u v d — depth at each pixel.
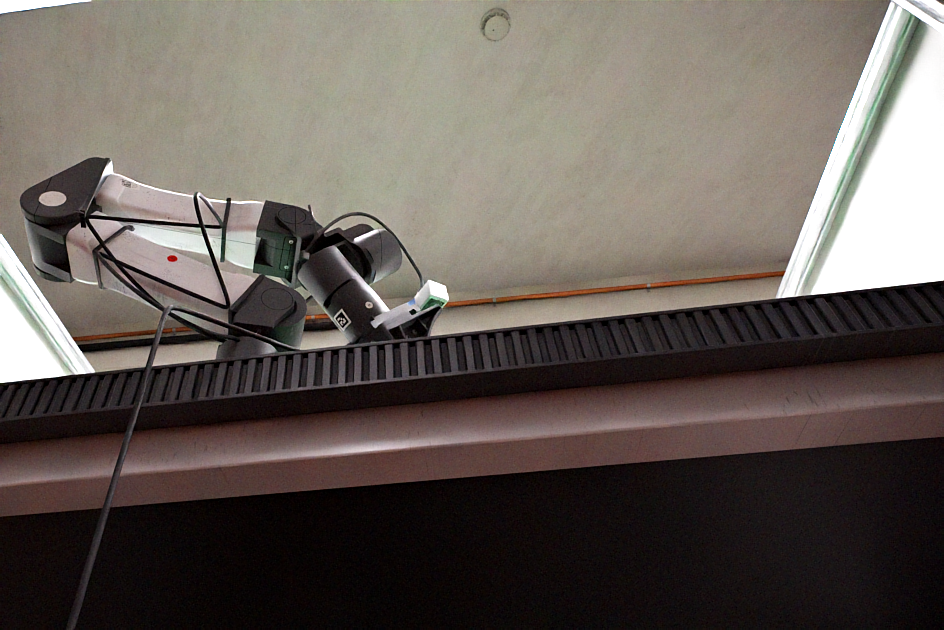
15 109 2.442
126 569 0.769
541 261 2.974
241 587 0.805
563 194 2.721
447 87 2.391
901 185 0.985
